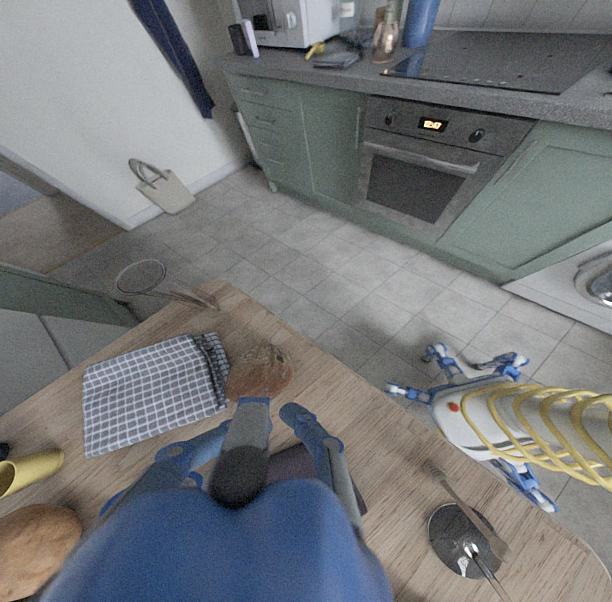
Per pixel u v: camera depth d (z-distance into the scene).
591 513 0.780
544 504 0.640
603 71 0.560
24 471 0.245
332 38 0.957
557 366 1.007
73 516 0.236
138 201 1.770
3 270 0.911
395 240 1.472
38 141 1.225
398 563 0.204
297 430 0.147
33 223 2.125
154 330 0.358
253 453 0.067
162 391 0.247
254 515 0.053
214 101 1.616
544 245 0.856
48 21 0.997
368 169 1.014
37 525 0.214
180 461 0.101
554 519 0.205
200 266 1.582
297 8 0.800
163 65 1.322
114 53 1.176
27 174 2.124
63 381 0.335
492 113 0.611
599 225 0.697
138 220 1.865
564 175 0.647
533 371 1.010
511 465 0.688
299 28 0.849
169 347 0.261
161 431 0.229
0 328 0.576
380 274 1.360
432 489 0.225
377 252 1.444
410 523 0.215
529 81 0.571
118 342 0.356
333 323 1.245
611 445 0.431
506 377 0.783
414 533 0.212
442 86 0.628
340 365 0.295
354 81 0.744
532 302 1.161
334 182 1.295
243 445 0.071
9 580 0.190
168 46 1.220
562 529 0.201
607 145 0.545
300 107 0.994
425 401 0.799
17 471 0.241
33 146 1.227
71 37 1.062
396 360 1.108
